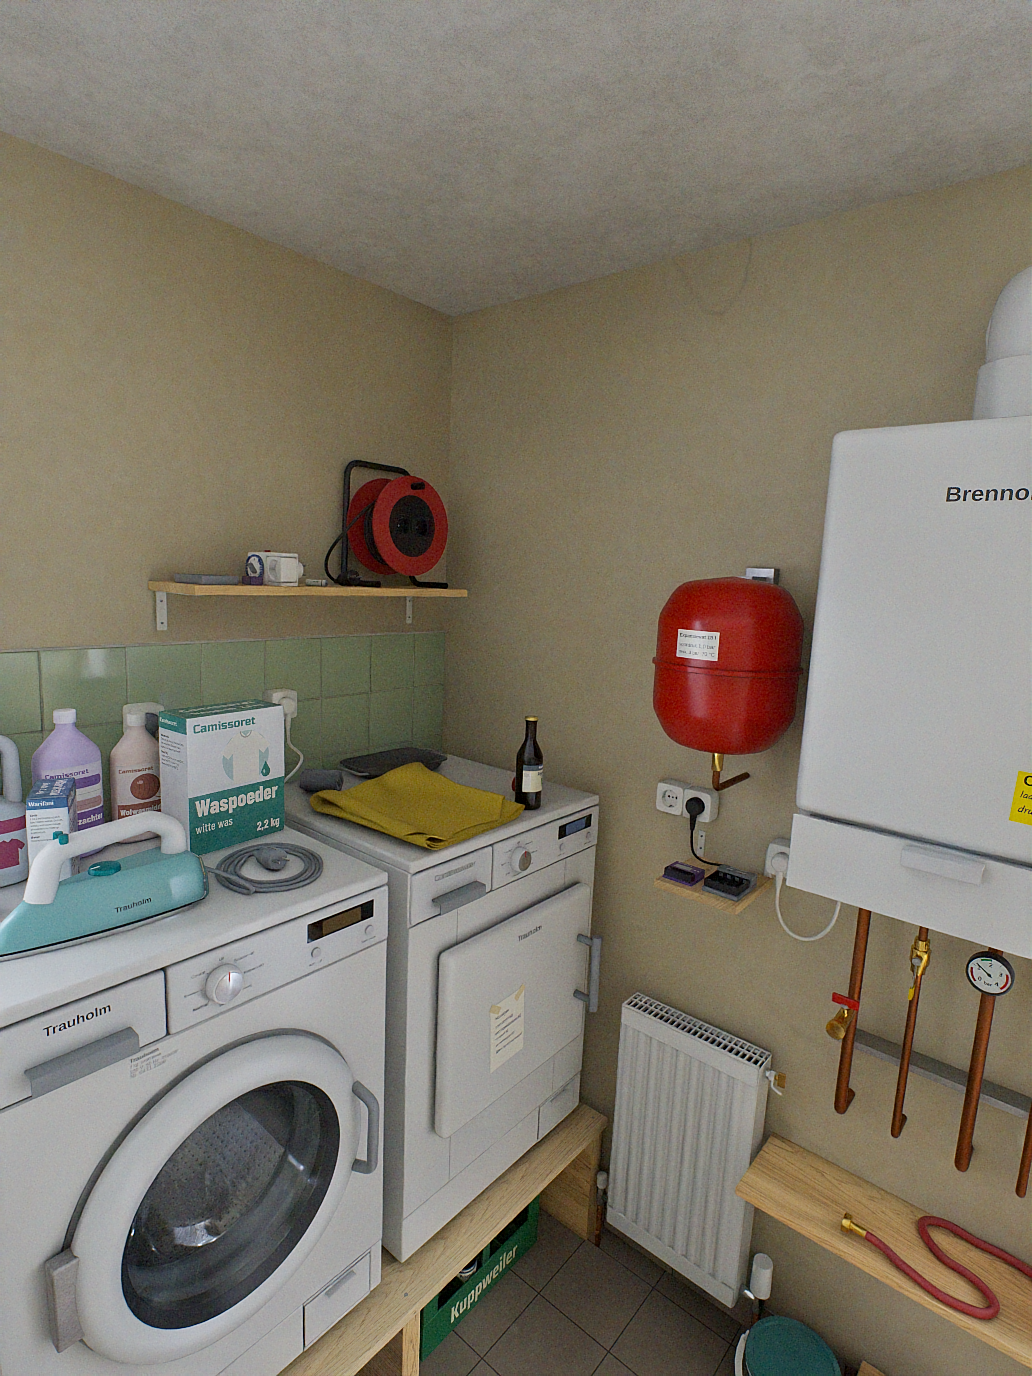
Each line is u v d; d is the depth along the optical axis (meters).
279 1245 1.133
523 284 1.741
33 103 1.107
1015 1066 1.271
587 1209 1.851
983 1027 1.228
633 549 1.683
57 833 0.962
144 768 1.309
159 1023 0.956
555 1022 1.641
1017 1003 1.262
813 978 1.494
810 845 1.142
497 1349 1.588
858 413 1.348
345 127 1.143
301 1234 1.148
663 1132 1.646
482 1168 1.572
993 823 0.981
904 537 1.022
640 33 0.916
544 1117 1.739
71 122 1.153
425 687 2.077
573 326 1.736
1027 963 1.248
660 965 1.732
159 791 1.337
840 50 0.927
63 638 1.353
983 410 1.046
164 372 1.429
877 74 0.967
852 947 1.438
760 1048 1.548
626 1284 1.751
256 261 1.541
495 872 1.464
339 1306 1.289
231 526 1.578
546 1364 1.562
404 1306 1.340
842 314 1.350
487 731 2.035
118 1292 0.918
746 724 1.279
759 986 1.573
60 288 1.275
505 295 1.815
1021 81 0.964
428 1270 1.413
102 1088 0.913
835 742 1.107
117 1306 0.916
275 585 1.496
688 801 1.577
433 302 1.884
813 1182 1.445
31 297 1.245
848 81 0.984
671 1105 1.632
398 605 1.968
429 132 1.147
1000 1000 1.278
